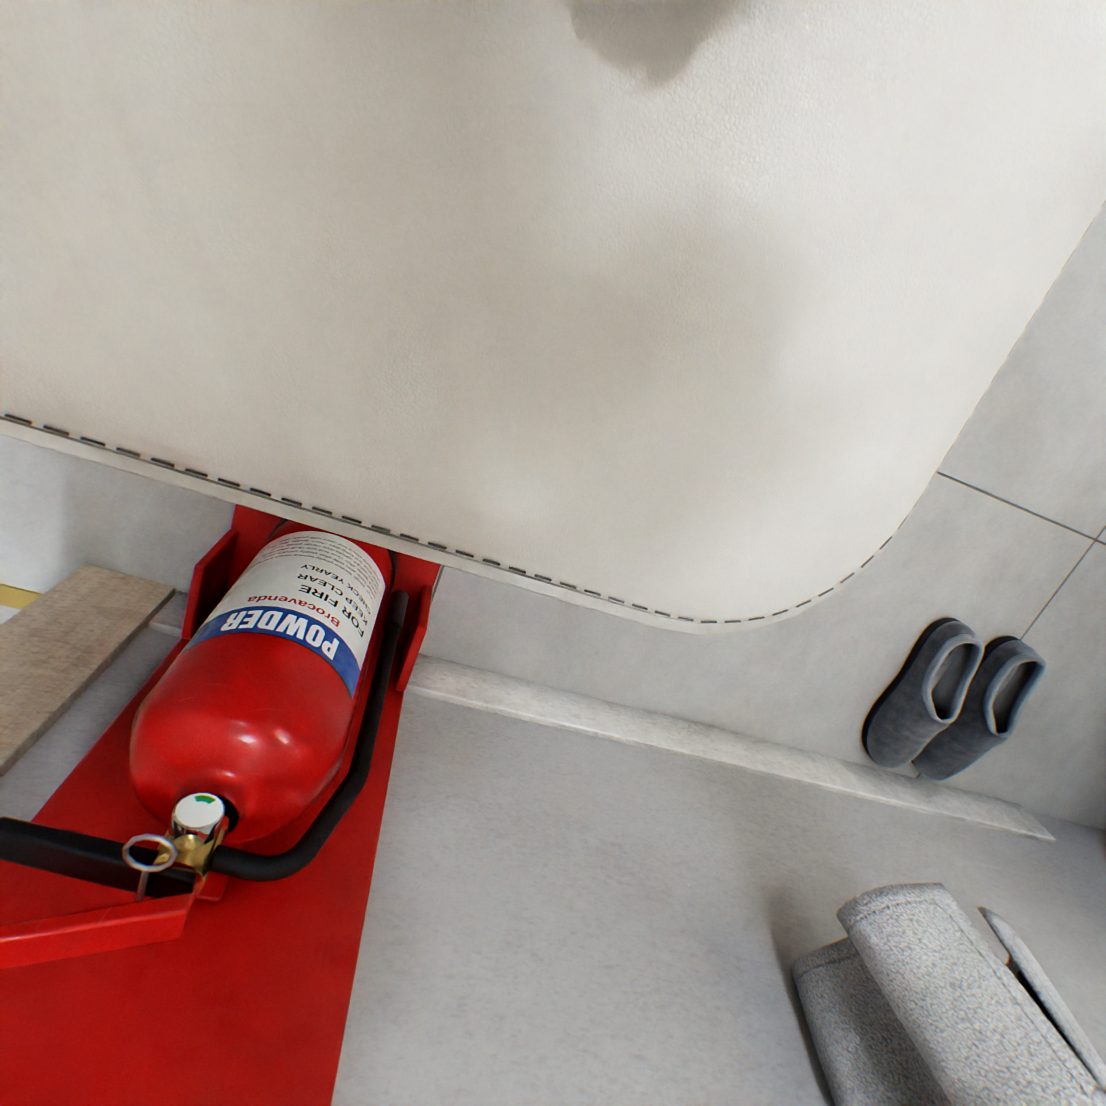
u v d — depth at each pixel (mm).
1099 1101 383
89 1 83
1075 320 777
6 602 751
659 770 833
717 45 93
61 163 91
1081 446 852
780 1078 514
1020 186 112
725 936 624
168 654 644
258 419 113
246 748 401
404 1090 410
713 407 118
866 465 130
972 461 840
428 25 88
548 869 616
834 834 851
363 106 92
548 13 89
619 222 102
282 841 505
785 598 148
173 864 346
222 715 400
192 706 401
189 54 87
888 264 112
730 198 102
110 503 720
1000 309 123
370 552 671
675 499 128
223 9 85
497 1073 439
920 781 1069
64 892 414
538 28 90
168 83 88
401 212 98
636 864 666
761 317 111
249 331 105
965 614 945
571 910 583
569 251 103
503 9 88
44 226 95
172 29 86
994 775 1101
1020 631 973
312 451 118
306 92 90
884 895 496
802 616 908
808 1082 520
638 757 841
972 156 107
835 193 105
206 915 434
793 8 93
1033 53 102
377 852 561
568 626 864
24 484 700
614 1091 458
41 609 650
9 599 750
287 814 429
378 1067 416
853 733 1016
